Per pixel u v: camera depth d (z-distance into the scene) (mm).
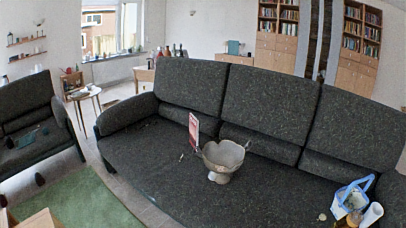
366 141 573
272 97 854
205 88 1085
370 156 558
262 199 694
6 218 298
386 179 466
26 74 1915
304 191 711
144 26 4039
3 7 918
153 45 4537
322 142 731
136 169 856
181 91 1200
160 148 1034
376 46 1682
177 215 641
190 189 752
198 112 1255
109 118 1056
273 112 862
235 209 650
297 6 2238
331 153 706
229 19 3479
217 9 3535
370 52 1761
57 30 2205
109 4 3019
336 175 687
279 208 639
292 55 2644
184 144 1090
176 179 809
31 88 1060
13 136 888
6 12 1033
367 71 1846
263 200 688
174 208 661
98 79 3376
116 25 3492
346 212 447
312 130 769
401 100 1674
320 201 634
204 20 3845
